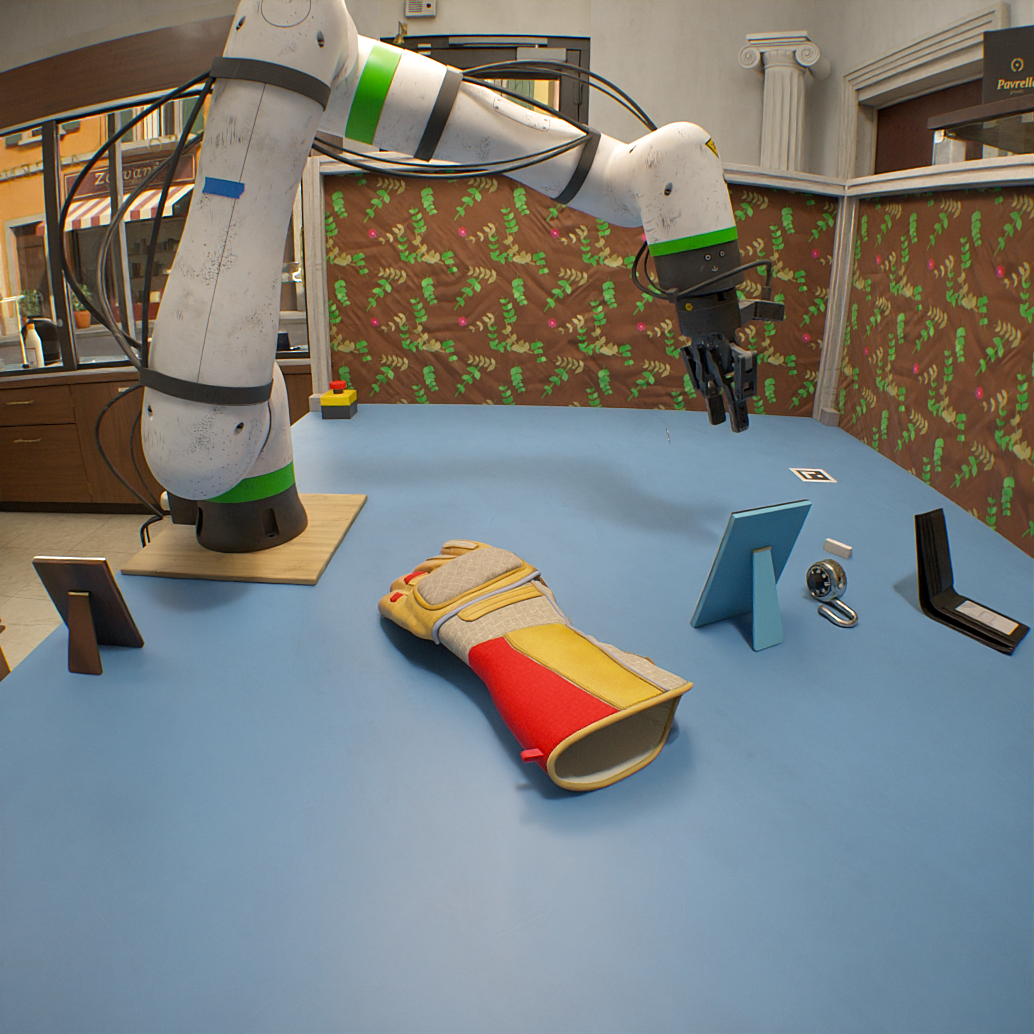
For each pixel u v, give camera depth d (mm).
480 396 1533
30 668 527
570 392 1526
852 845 379
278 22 423
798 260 1383
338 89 564
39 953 272
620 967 310
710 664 586
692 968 306
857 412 1366
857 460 1209
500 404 1540
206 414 533
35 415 2689
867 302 1294
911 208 1078
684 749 480
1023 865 337
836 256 1360
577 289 1428
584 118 2689
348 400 1383
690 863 378
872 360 1288
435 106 628
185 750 456
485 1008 286
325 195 1343
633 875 371
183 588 692
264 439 646
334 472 1071
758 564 604
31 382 2610
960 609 651
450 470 1088
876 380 1275
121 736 461
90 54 2033
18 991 245
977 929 299
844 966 295
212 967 291
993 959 277
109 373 2609
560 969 309
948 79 1668
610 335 1469
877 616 660
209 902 333
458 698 539
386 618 654
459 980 302
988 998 254
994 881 330
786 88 2320
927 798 411
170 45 2054
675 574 755
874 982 282
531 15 2469
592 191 723
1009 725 475
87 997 255
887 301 1209
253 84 441
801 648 607
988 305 881
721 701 535
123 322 3065
